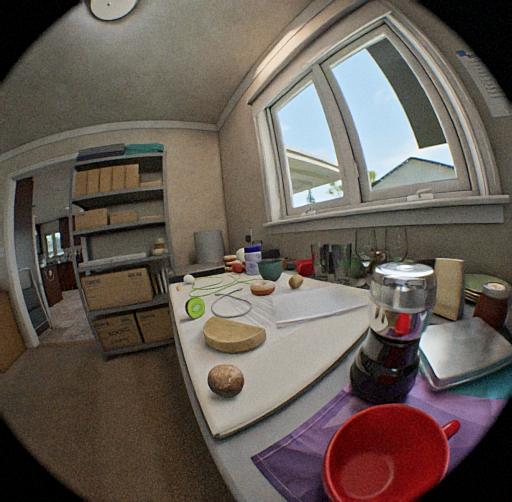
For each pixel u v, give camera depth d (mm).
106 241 1313
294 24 449
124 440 358
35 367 498
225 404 153
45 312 1191
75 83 448
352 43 369
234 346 255
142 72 710
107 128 1154
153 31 379
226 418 132
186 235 1734
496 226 141
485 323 87
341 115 649
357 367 151
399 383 100
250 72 968
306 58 540
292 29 492
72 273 3362
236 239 1785
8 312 510
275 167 1183
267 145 1143
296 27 466
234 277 814
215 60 798
